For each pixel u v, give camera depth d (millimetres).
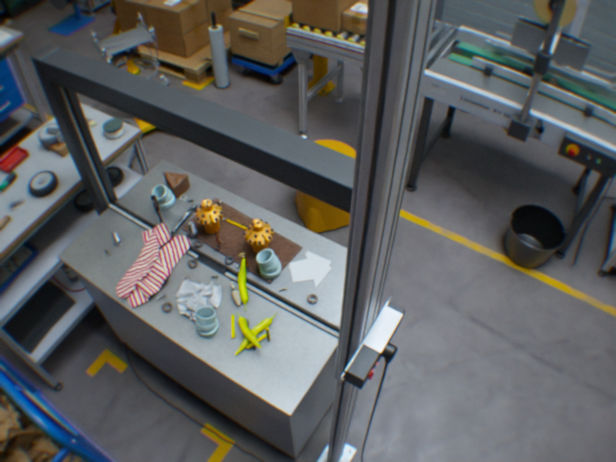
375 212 645
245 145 1011
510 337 2318
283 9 3451
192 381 1845
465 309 2429
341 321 982
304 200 2629
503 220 2820
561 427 1994
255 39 3401
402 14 427
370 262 730
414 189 2960
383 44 462
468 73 2358
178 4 3479
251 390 1348
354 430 2033
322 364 1404
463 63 2414
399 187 681
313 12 2599
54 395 2084
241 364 1401
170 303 1523
